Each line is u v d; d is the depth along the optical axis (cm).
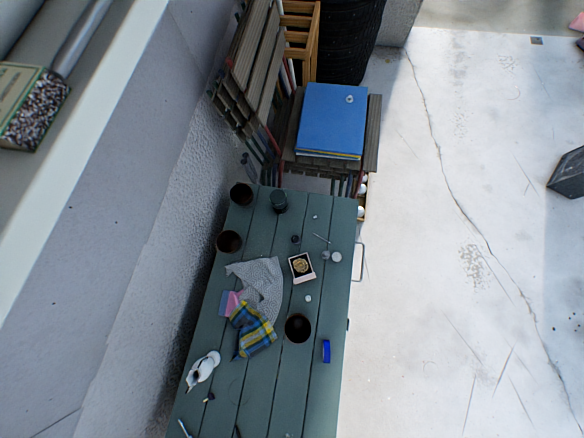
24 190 12.4
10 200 12.2
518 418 104.1
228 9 74.6
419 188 139.9
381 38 172.6
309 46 89.2
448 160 145.0
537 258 124.8
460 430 103.5
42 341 35.3
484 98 158.3
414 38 178.3
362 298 121.9
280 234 79.1
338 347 67.9
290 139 89.2
